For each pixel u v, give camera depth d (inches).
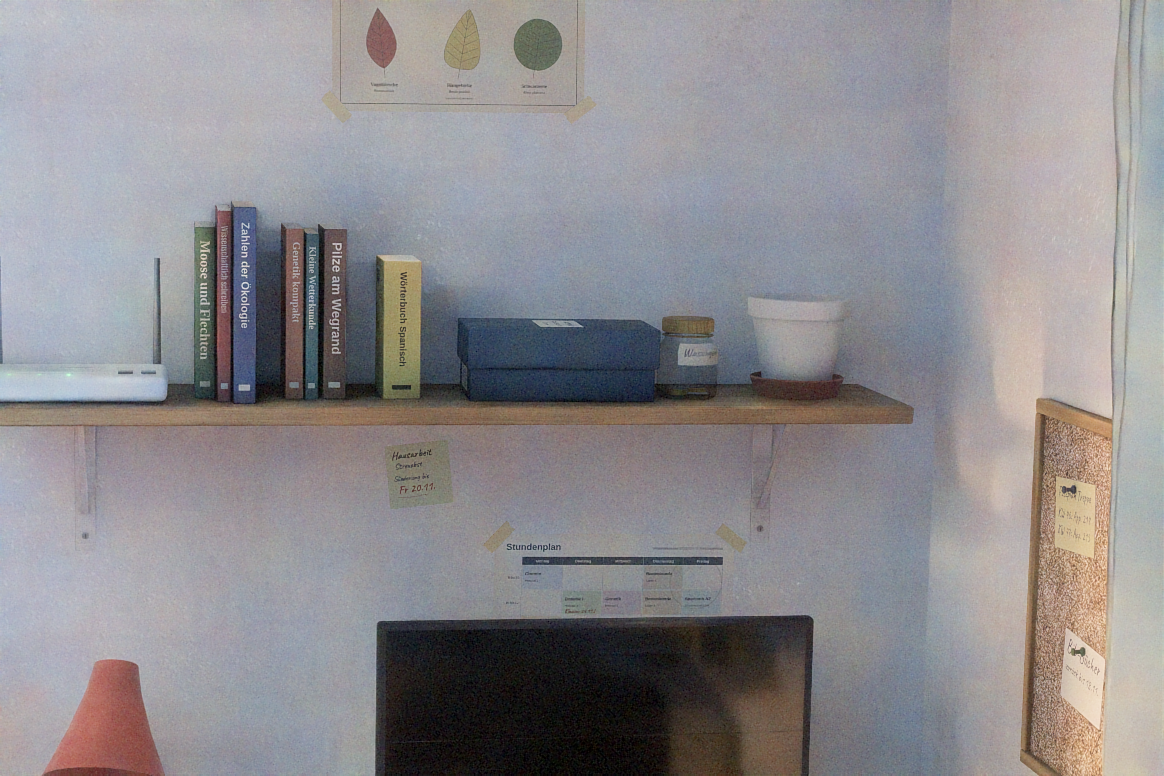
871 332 111.18
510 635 101.71
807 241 110.08
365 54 105.43
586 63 107.23
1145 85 66.71
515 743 102.35
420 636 101.09
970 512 107.25
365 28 105.28
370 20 105.27
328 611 108.34
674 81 108.04
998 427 103.59
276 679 108.32
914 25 109.67
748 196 109.32
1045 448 96.70
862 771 113.87
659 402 102.54
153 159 104.42
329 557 108.03
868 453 111.90
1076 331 94.59
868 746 113.76
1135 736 68.74
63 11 102.96
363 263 106.61
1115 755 69.31
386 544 108.42
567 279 108.33
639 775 103.41
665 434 110.06
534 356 101.49
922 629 113.49
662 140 108.29
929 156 110.59
